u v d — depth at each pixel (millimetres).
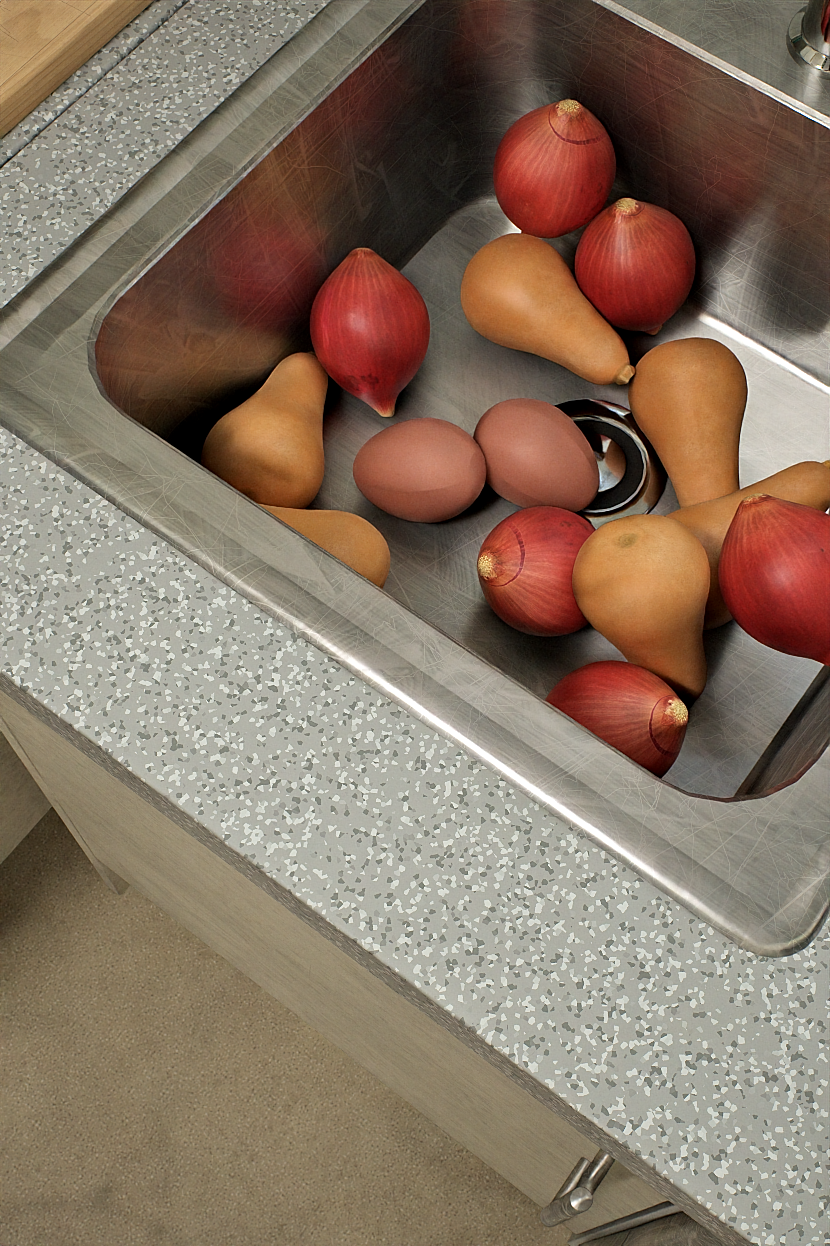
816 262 831
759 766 792
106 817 1098
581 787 605
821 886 588
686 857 594
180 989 1469
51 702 621
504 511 856
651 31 787
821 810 603
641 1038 566
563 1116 584
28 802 1336
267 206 774
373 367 840
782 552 714
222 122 750
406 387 891
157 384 778
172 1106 1423
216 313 788
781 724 803
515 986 574
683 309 918
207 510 658
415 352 848
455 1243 1375
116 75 768
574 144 820
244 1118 1419
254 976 1287
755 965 578
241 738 615
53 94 762
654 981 575
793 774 626
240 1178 1396
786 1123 554
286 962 1081
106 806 1052
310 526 778
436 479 803
